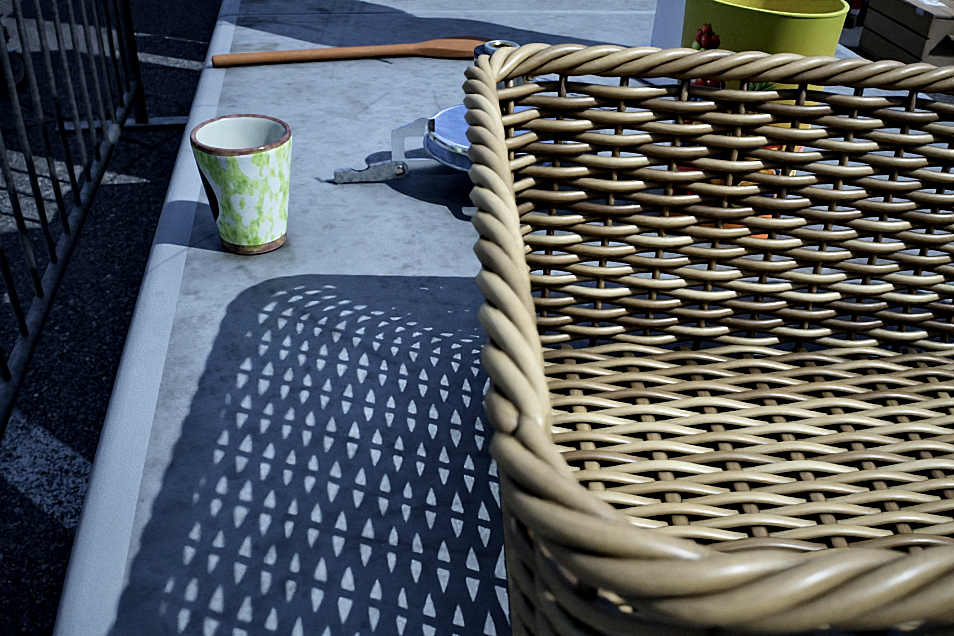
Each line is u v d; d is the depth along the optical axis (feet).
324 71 2.196
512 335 0.494
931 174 1.083
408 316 1.267
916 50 10.078
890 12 10.565
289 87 2.084
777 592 0.351
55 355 5.103
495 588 0.862
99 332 5.319
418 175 1.687
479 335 1.233
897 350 1.215
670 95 1.033
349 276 1.356
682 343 1.238
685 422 1.059
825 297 1.162
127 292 5.714
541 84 1.015
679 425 1.052
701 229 1.109
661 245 1.113
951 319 1.196
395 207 1.566
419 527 0.925
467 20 2.671
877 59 10.946
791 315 1.175
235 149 1.266
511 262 0.565
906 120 1.045
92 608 0.818
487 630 0.820
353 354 1.182
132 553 0.878
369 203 1.575
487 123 0.777
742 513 0.939
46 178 7.143
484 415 1.085
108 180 7.142
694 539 0.906
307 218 1.515
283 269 1.365
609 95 1.018
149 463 0.989
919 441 1.035
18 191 6.925
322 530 0.916
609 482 0.994
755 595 0.353
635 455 1.035
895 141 1.058
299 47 2.363
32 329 4.521
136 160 7.498
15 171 7.246
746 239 1.122
